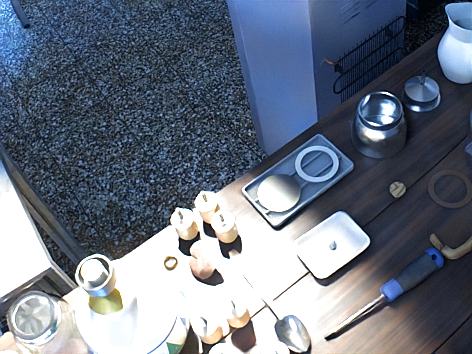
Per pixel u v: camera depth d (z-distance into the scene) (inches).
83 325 25.48
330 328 29.03
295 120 63.37
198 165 77.79
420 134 37.97
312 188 35.70
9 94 92.09
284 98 62.39
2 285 32.15
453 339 27.67
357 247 32.34
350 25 53.76
